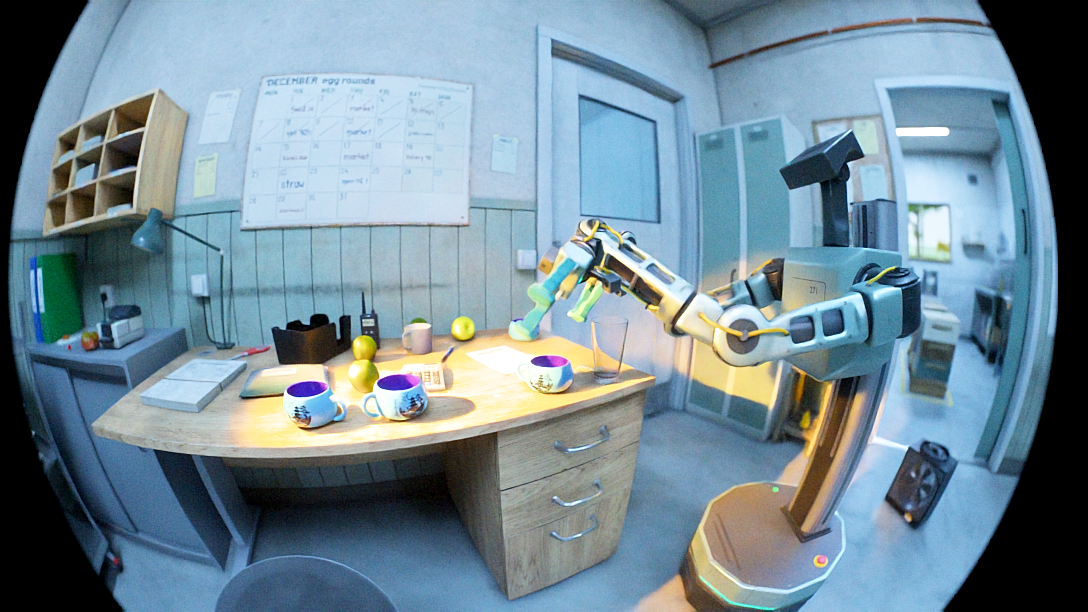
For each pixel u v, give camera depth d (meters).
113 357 0.310
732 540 0.605
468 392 0.691
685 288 0.488
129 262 0.539
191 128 0.639
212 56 0.610
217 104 0.680
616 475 0.775
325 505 0.980
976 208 1.291
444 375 0.784
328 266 0.984
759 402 1.463
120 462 0.267
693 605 0.547
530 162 1.309
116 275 0.495
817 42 1.141
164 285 0.650
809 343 0.365
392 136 1.032
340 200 0.974
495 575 0.733
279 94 0.802
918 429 0.870
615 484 0.779
